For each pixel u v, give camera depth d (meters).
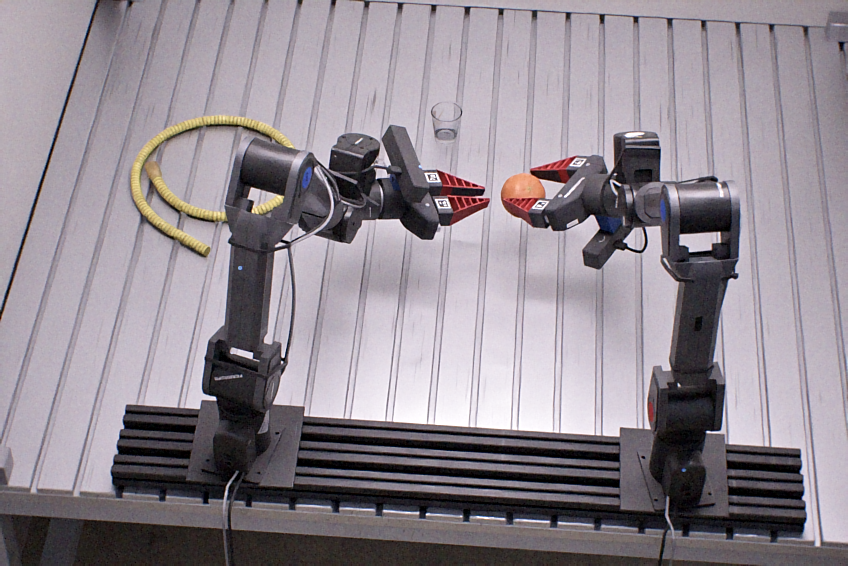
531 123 3.000
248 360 2.377
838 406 2.586
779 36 3.144
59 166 2.895
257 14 3.163
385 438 2.496
